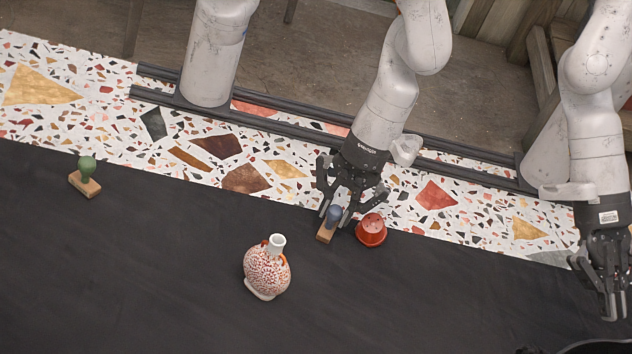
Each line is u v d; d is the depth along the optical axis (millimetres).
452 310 1412
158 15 2902
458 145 1680
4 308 1186
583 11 3264
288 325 1298
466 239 1535
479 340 1386
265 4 3122
